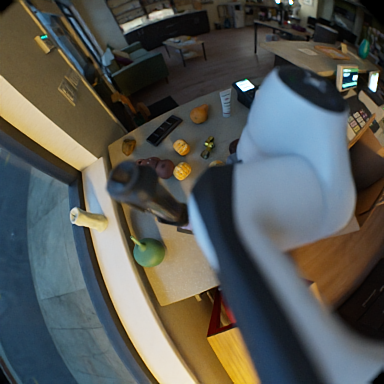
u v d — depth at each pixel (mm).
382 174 163
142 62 1638
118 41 2675
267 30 2685
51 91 341
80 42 862
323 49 373
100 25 1987
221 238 85
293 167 110
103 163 537
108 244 426
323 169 95
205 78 2032
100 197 486
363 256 847
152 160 486
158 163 489
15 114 224
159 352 292
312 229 102
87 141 516
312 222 100
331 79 536
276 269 57
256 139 157
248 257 68
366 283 664
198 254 436
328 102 70
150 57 1614
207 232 102
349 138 408
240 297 57
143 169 150
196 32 2877
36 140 335
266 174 112
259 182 109
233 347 376
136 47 2273
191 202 137
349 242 954
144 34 2533
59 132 369
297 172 107
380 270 600
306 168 107
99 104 841
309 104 76
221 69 2060
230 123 555
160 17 2335
